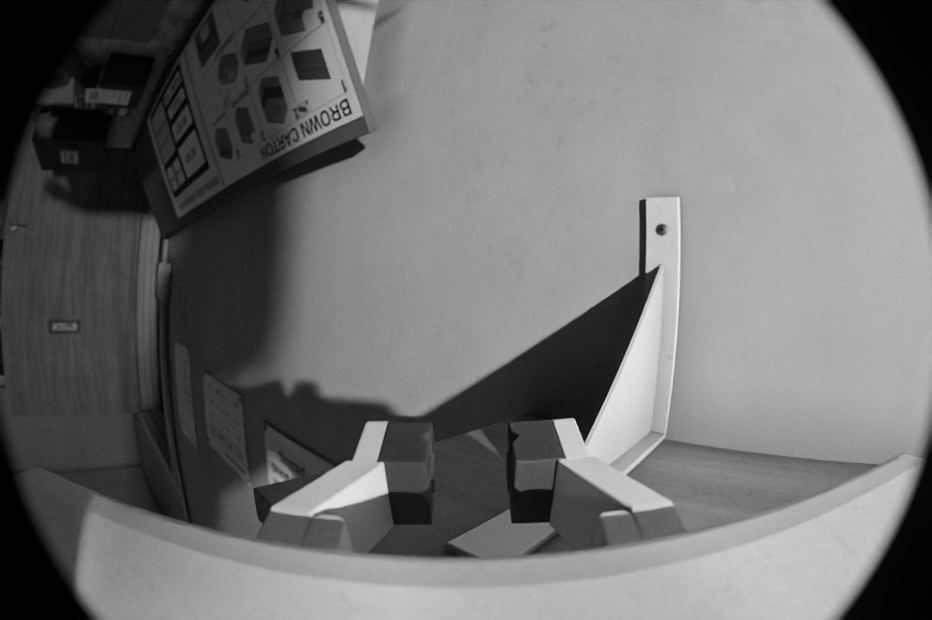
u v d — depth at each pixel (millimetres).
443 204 392
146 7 393
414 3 423
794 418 207
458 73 379
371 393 462
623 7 267
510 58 340
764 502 155
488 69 356
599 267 298
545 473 82
